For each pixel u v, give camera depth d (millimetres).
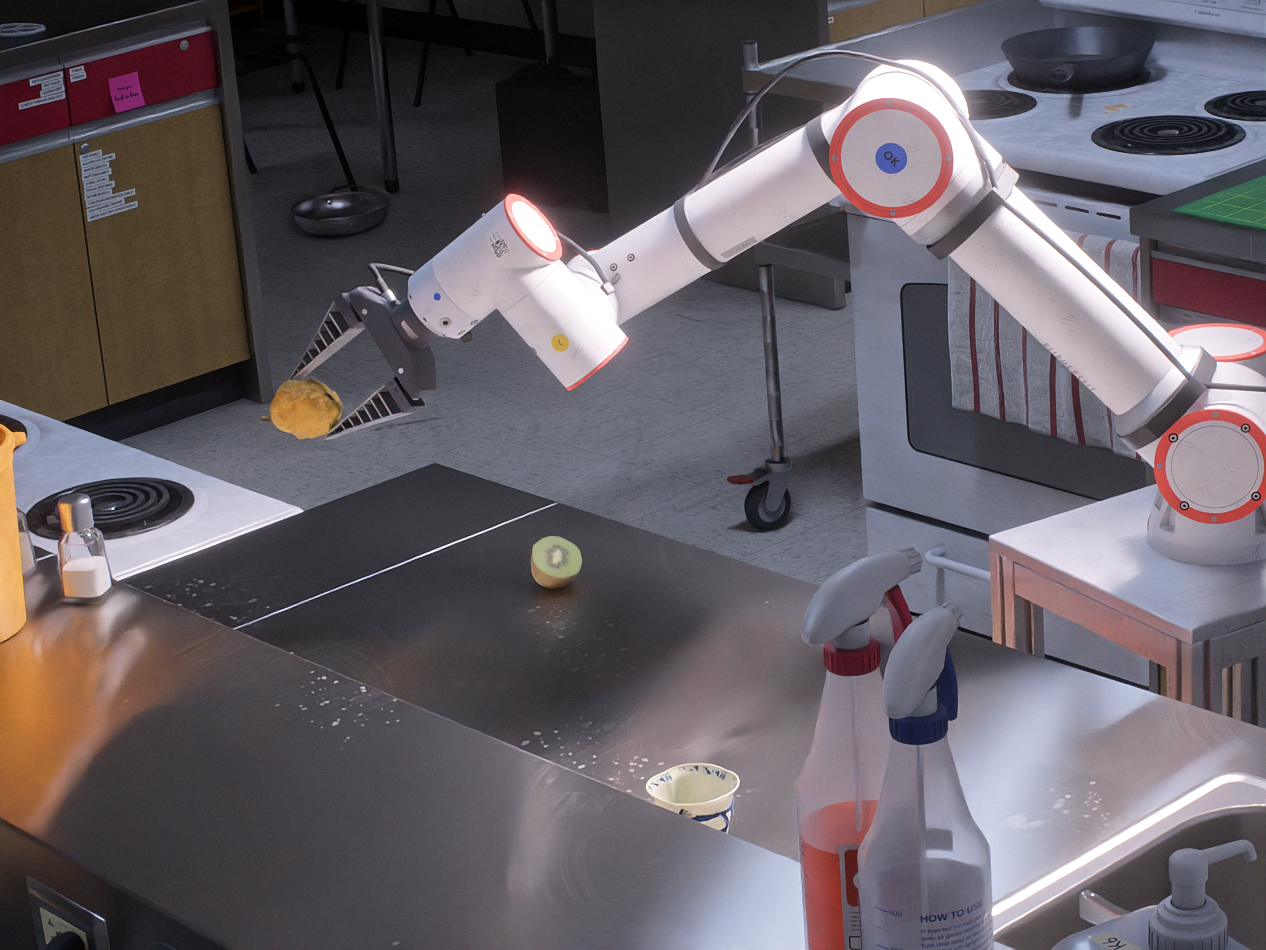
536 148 8025
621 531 3334
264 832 2382
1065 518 3220
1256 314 4283
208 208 6555
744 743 2812
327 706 2598
